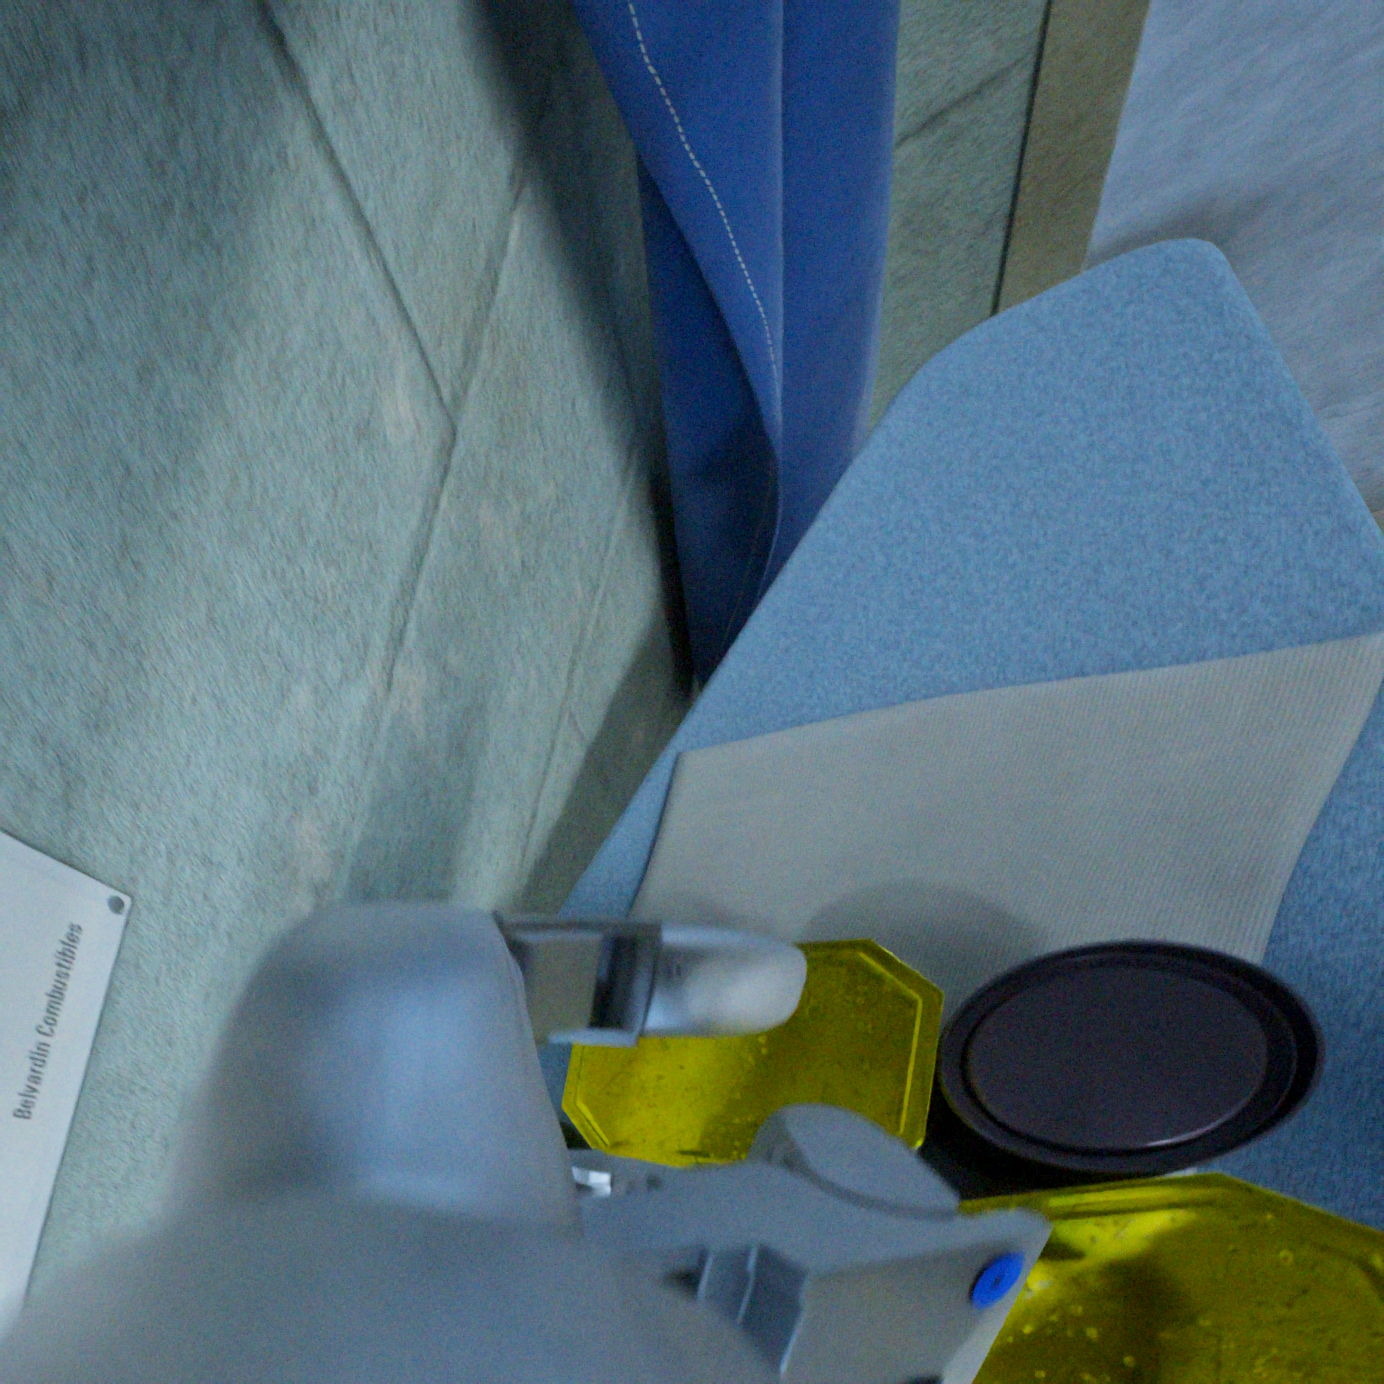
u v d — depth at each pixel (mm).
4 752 208
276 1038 53
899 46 534
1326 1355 138
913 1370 65
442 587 352
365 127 260
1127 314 252
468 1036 53
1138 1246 158
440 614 355
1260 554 218
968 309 667
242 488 250
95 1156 264
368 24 252
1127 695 231
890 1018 199
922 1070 192
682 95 284
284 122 233
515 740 442
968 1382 69
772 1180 72
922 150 580
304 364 258
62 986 234
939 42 528
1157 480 238
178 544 236
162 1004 272
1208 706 218
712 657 595
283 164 235
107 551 218
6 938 216
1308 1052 162
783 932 293
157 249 210
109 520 217
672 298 380
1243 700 213
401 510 315
